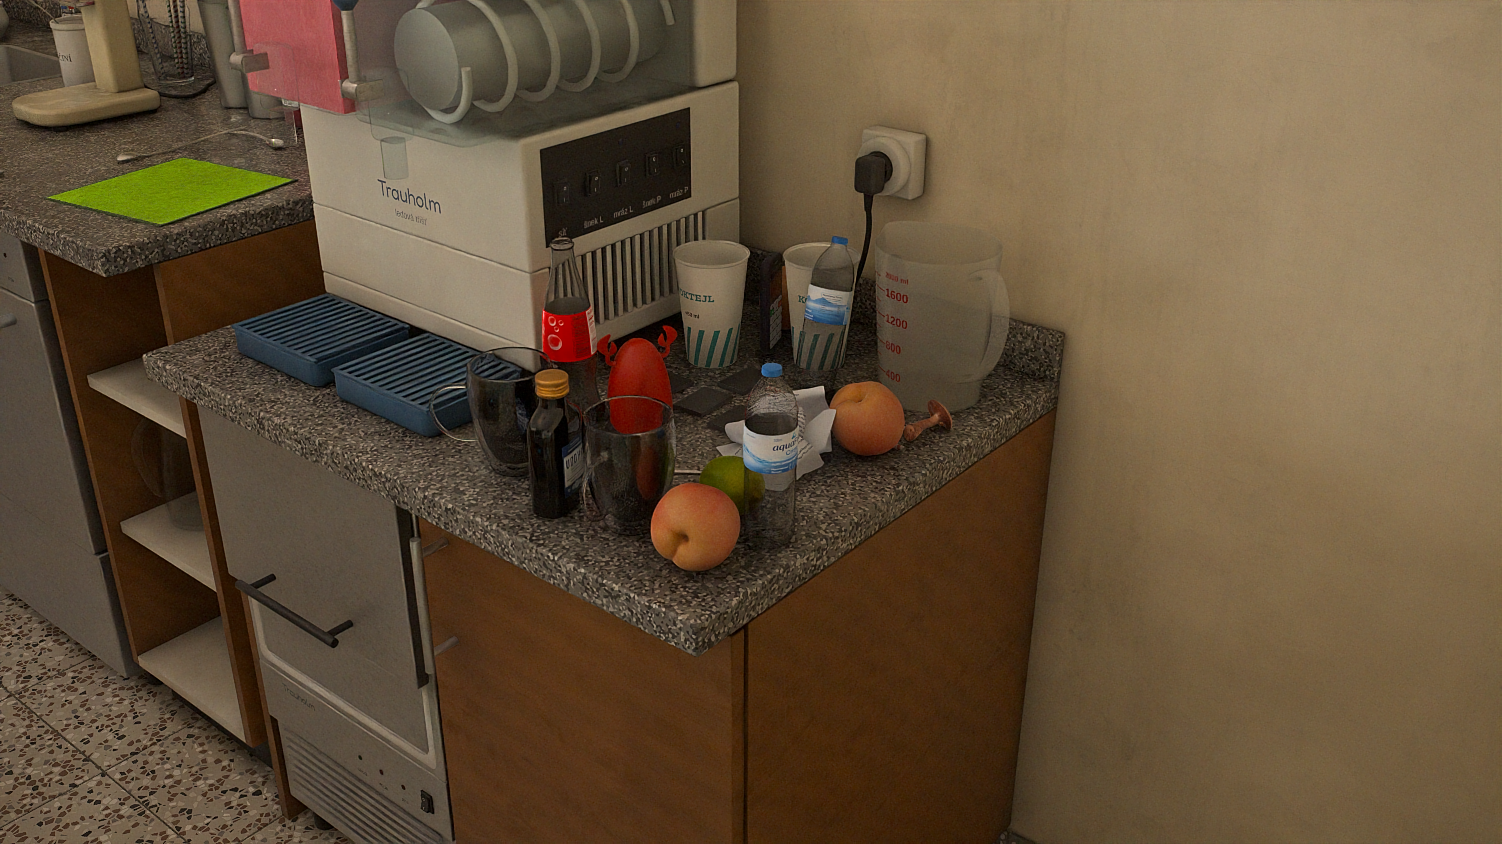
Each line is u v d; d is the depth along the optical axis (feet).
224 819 6.828
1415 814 5.025
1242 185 4.645
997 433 5.049
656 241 5.450
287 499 5.491
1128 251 4.993
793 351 5.466
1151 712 5.622
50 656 8.025
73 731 7.426
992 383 5.321
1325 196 4.483
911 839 5.492
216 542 6.300
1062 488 5.527
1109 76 4.814
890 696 4.975
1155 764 5.698
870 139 5.381
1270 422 4.868
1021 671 5.901
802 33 5.583
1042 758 6.081
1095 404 5.298
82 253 5.595
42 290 6.559
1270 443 4.895
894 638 4.868
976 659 5.488
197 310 5.895
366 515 5.135
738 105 5.608
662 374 4.876
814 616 4.382
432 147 5.079
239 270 5.997
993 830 6.183
